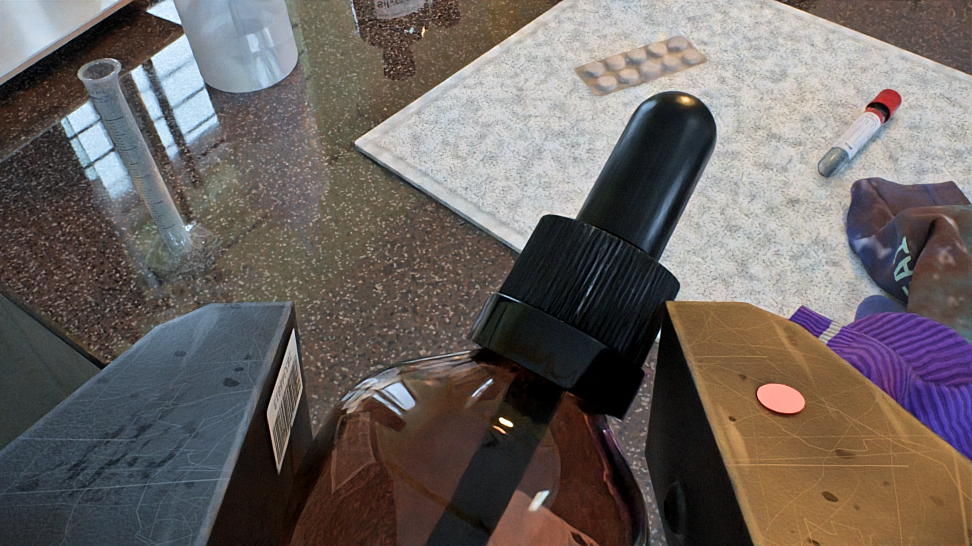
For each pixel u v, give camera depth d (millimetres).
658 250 106
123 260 505
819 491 73
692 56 603
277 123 585
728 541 75
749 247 486
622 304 99
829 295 461
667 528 99
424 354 451
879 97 546
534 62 613
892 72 588
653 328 103
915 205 496
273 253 504
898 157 531
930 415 366
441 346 454
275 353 91
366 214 523
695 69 600
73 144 579
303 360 451
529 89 592
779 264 477
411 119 576
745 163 533
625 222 104
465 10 670
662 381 102
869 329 417
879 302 433
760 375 88
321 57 635
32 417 660
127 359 90
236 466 76
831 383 87
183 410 82
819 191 514
